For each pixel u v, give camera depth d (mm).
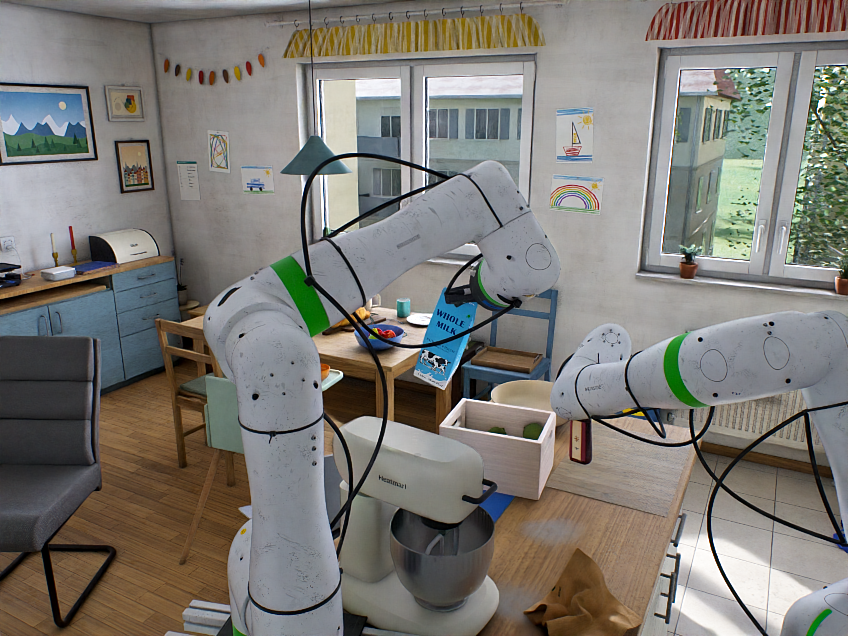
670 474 1852
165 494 3460
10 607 2660
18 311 4044
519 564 1480
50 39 4442
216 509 3328
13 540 2334
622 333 1433
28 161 4408
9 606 2665
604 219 3861
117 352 4676
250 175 4998
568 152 3861
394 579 1375
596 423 2164
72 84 4617
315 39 4363
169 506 3353
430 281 4502
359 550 1361
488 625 1301
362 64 4452
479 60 4076
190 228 5426
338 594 919
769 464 3757
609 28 3599
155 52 5138
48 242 4618
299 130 4701
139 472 3674
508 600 1368
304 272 970
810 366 1005
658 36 3448
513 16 3763
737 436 3715
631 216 3787
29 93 4361
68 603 2682
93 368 2754
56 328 4252
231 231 5227
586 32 3658
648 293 3848
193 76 5021
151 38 5118
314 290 964
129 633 2527
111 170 4969
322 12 4383
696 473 3676
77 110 4665
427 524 1256
